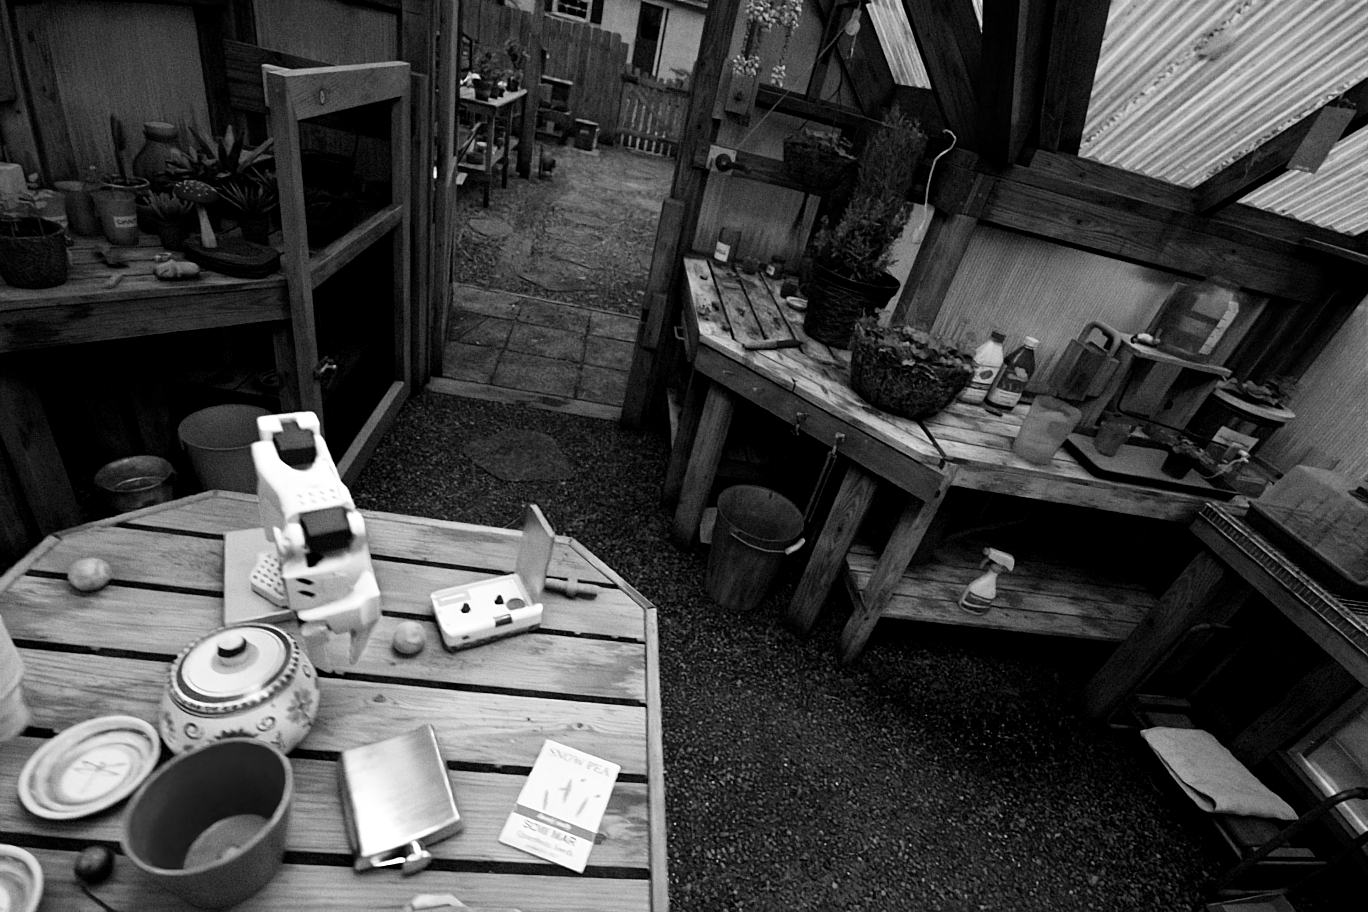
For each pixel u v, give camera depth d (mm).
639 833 628
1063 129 1627
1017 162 1713
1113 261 1881
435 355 2830
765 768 1636
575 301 4081
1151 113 1564
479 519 2178
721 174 2475
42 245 1253
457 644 746
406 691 697
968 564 2181
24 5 1332
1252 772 1915
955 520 2424
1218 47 1364
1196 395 1899
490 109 5020
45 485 1521
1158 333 1782
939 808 1646
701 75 2226
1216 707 2071
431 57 2147
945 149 1684
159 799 488
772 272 2559
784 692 1859
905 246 2073
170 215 1546
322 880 533
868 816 1586
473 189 5892
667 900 584
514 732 688
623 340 3711
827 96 2350
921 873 1496
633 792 662
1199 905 1582
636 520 2361
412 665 726
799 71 2299
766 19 1808
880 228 1957
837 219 2534
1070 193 1696
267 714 559
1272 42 1350
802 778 1638
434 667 731
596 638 823
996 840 1612
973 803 1688
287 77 1323
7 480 1514
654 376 2855
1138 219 1747
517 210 5620
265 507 633
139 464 1807
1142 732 1845
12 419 1402
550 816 619
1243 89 1460
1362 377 1828
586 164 8287
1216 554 1679
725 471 2448
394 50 2174
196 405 2104
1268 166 1572
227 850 525
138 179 1682
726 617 2059
